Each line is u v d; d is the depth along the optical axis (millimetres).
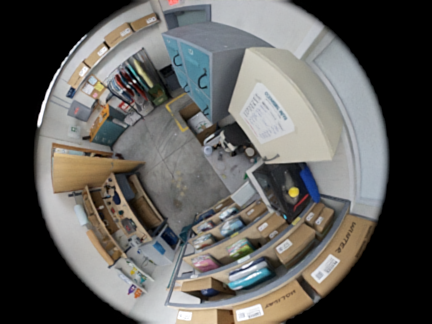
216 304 154
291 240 411
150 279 706
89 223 588
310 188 475
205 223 1522
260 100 318
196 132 1496
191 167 2134
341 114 168
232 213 1410
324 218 320
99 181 1151
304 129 216
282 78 173
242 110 476
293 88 166
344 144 193
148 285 558
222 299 314
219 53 216
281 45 184
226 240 813
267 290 152
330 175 351
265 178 575
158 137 2173
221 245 802
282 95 217
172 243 1828
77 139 864
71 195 442
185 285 388
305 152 256
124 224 1150
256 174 690
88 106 871
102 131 1465
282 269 391
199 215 1979
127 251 914
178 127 2182
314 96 163
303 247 315
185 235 1857
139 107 1999
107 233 730
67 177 358
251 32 217
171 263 1177
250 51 174
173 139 2168
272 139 405
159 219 1864
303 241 328
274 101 262
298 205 515
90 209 690
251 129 521
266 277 310
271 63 169
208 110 680
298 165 531
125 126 2069
